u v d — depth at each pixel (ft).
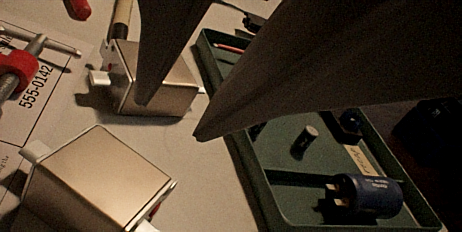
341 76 0.180
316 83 0.191
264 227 0.856
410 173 6.539
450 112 6.560
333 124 1.240
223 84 0.303
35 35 0.972
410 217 1.102
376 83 0.175
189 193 0.832
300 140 1.067
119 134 0.864
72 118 0.838
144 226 0.662
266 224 0.852
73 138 0.673
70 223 0.623
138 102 0.285
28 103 0.815
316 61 0.179
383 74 0.169
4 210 0.640
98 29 1.106
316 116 1.271
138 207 0.629
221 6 1.578
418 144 7.064
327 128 1.248
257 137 1.057
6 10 0.993
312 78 0.189
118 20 1.107
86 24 1.098
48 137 0.777
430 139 6.772
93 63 0.994
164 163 0.861
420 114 6.961
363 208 0.915
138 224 0.648
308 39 0.191
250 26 1.446
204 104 1.073
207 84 1.147
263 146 1.040
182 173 0.863
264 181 0.875
